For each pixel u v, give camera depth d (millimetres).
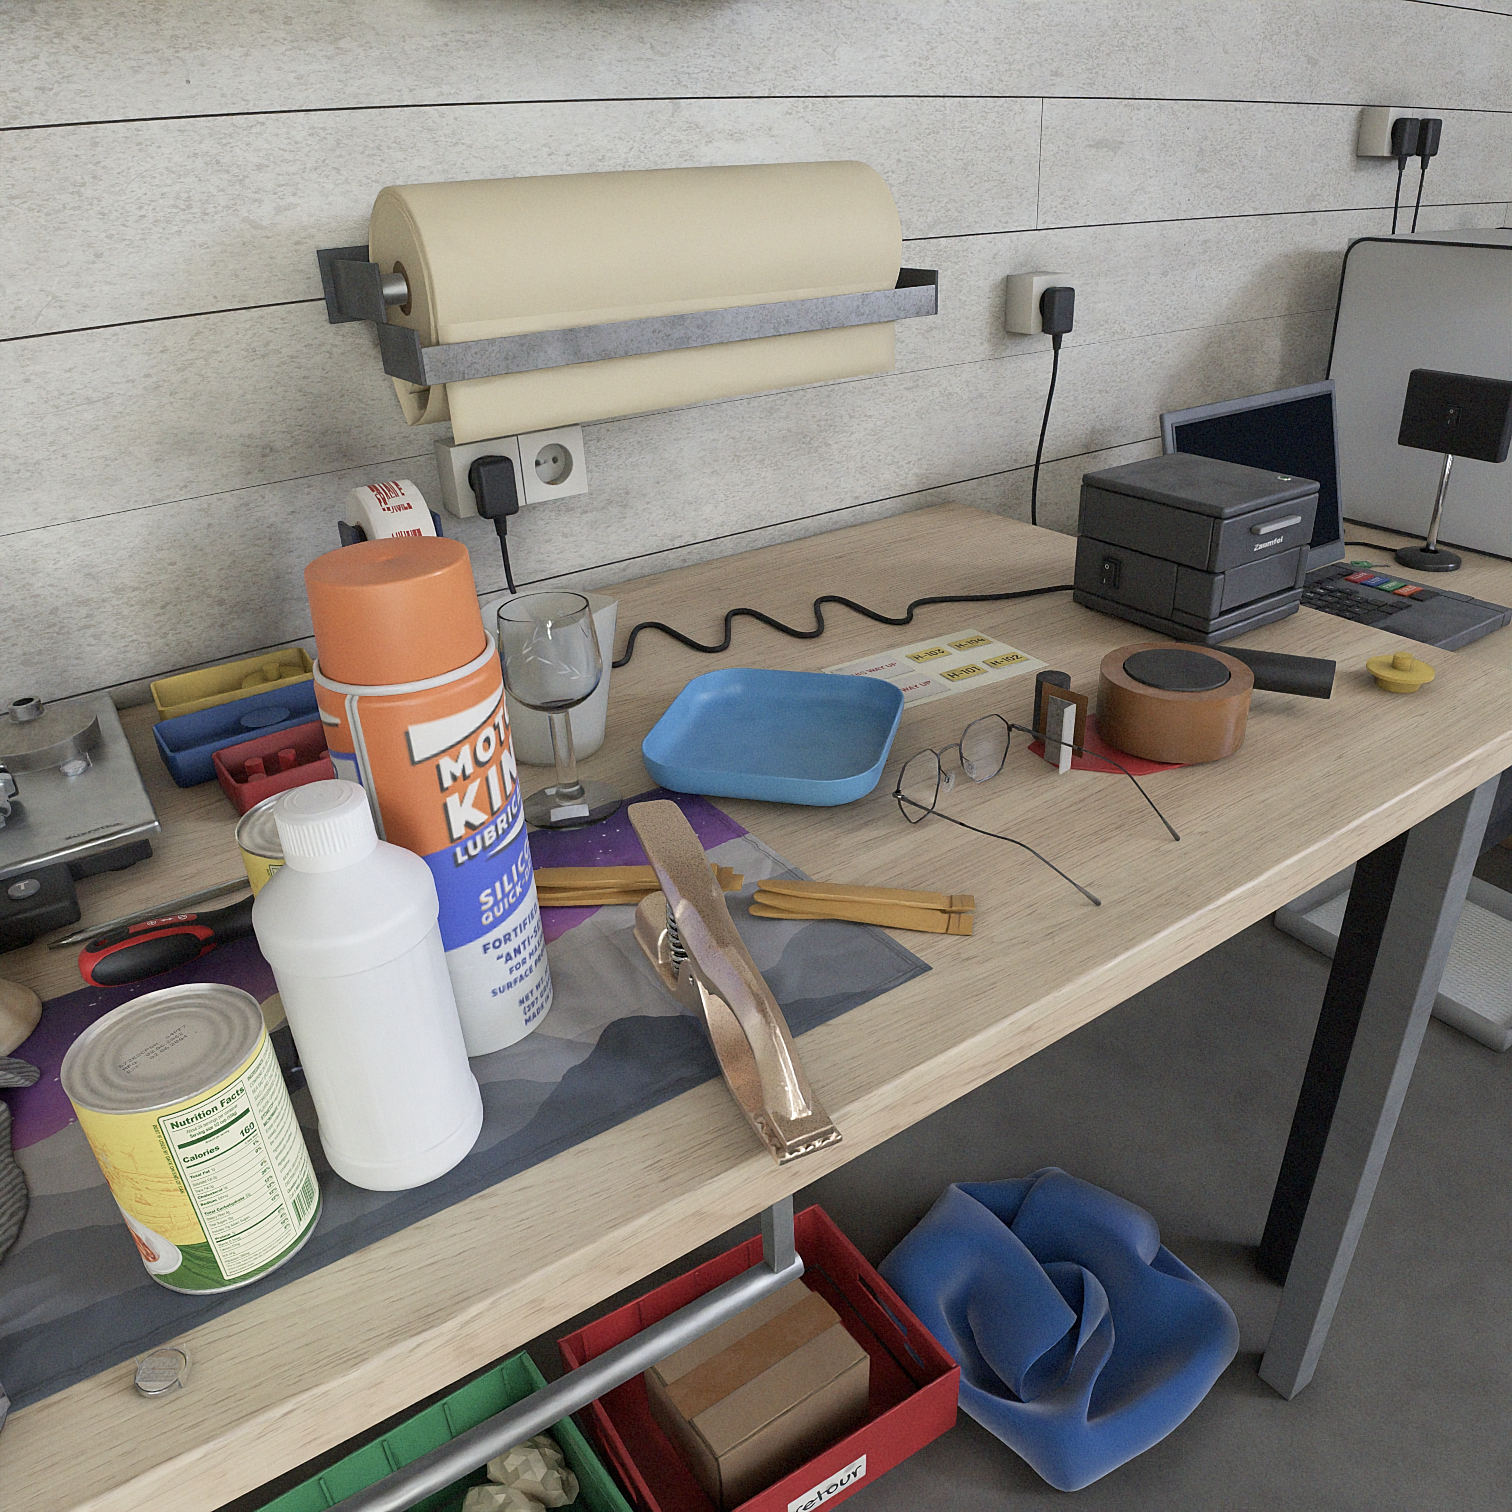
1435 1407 1276
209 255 897
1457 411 1428
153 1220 433
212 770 851
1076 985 609
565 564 1180
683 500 1231
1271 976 1984
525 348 871
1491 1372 1308
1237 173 1525
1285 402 1367
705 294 964
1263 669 869
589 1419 1262
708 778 782
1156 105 1399
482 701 506
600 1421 1204
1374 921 1177
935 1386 1227
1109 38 1320
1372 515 1674
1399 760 805
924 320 1322
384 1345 432
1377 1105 1083
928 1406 1236
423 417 929
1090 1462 1198
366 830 441
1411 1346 1347
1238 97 1474
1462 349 1496
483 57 956
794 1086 508
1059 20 1271
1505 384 1375
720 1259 1386
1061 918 659
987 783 802
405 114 939
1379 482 1650
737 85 1091
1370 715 870
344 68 900
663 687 972
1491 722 851
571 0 977
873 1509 1218
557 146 1019
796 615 1109
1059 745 807
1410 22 1617
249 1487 414
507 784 534
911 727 885
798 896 671
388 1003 450
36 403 867
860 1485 1226
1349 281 1595
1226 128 1482
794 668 995
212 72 851
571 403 933
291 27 868
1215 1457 1246
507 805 536
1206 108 1449
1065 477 1551
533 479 1080
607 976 629
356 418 1010
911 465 1391
